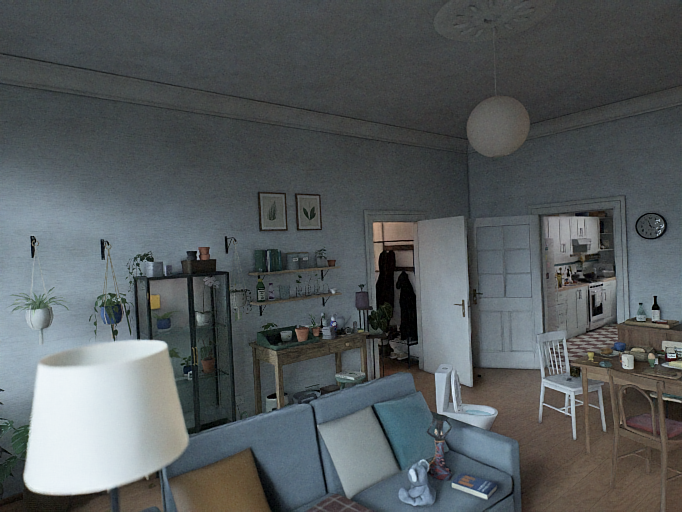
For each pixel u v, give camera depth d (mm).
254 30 3036
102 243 3731
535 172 6050
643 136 5040
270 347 4212
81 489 992
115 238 3797
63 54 3258
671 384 3179
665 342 3903
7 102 3351
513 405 4776
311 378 5026
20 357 3377
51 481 998
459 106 4977
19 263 3382
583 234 8600
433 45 3399
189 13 2782
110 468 1016
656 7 2982
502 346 6135
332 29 3073
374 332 5282
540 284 5970
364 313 5425
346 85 4159
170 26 2930
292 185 4908
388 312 5387
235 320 4463
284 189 4844
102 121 3748
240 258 4510
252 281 4589
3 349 3314
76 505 3241
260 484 2206
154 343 1307
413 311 6502
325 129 5186
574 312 7783
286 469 2428
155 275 3700
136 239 3901
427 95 4552
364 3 2762
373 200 5657
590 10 2980
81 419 1013
